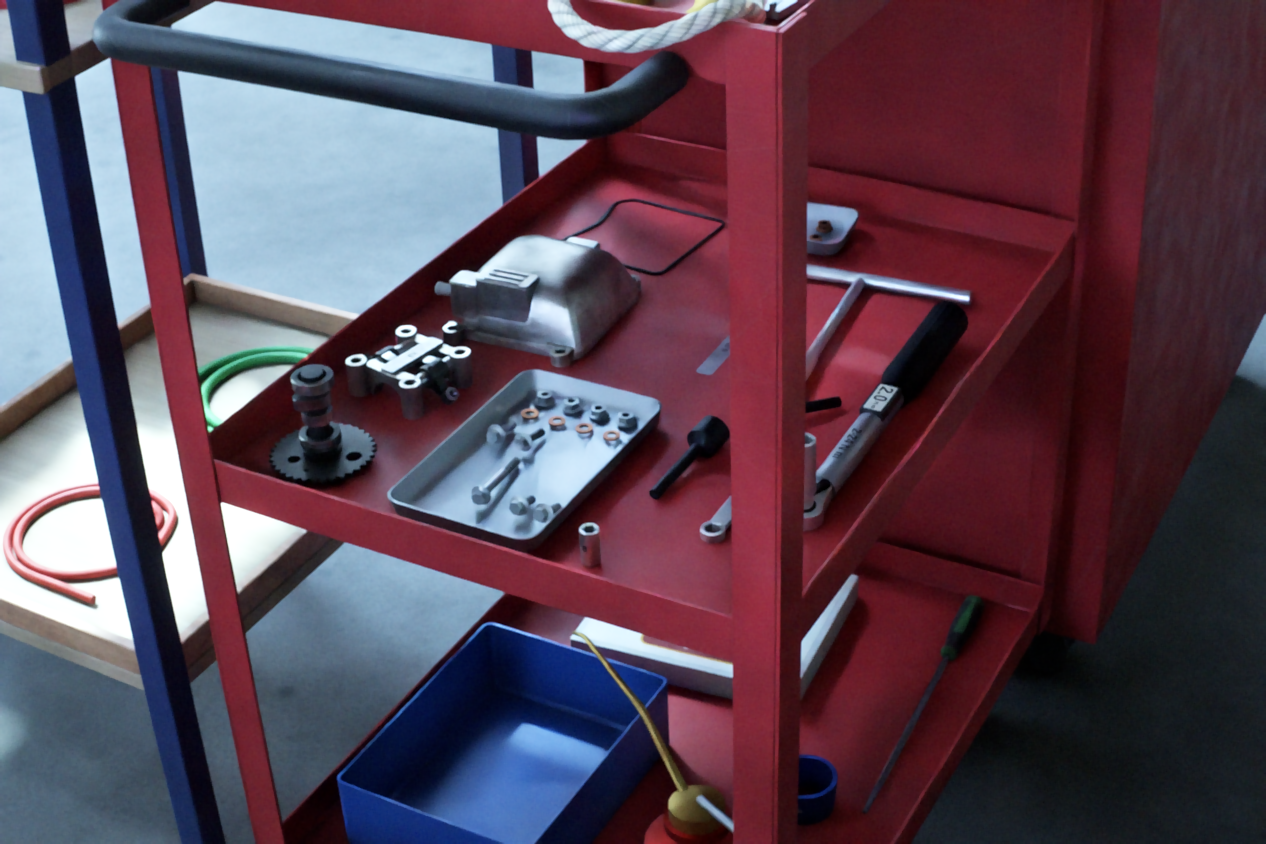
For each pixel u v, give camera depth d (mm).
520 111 917
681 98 1679
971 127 1561
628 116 918
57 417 1766
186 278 1932
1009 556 1750
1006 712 1830
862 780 1565
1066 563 1723
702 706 1650
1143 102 1478
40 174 1192
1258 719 1801
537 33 993
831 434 1340
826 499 1254
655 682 1582
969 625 1702
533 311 1434
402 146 2951
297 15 3451
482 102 926
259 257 2661
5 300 2586
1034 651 1840
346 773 1493
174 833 1722
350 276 2604
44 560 1578
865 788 1557
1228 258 1929
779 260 988
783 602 1104
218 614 1355
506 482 1300
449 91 933
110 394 1271
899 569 1789
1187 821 1692
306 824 1528
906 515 1783
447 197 2796
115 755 1813
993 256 1551
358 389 1397
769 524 1076
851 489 1284
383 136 2985
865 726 1621
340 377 1424
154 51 1010
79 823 1734
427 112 944
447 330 1457
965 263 1542
